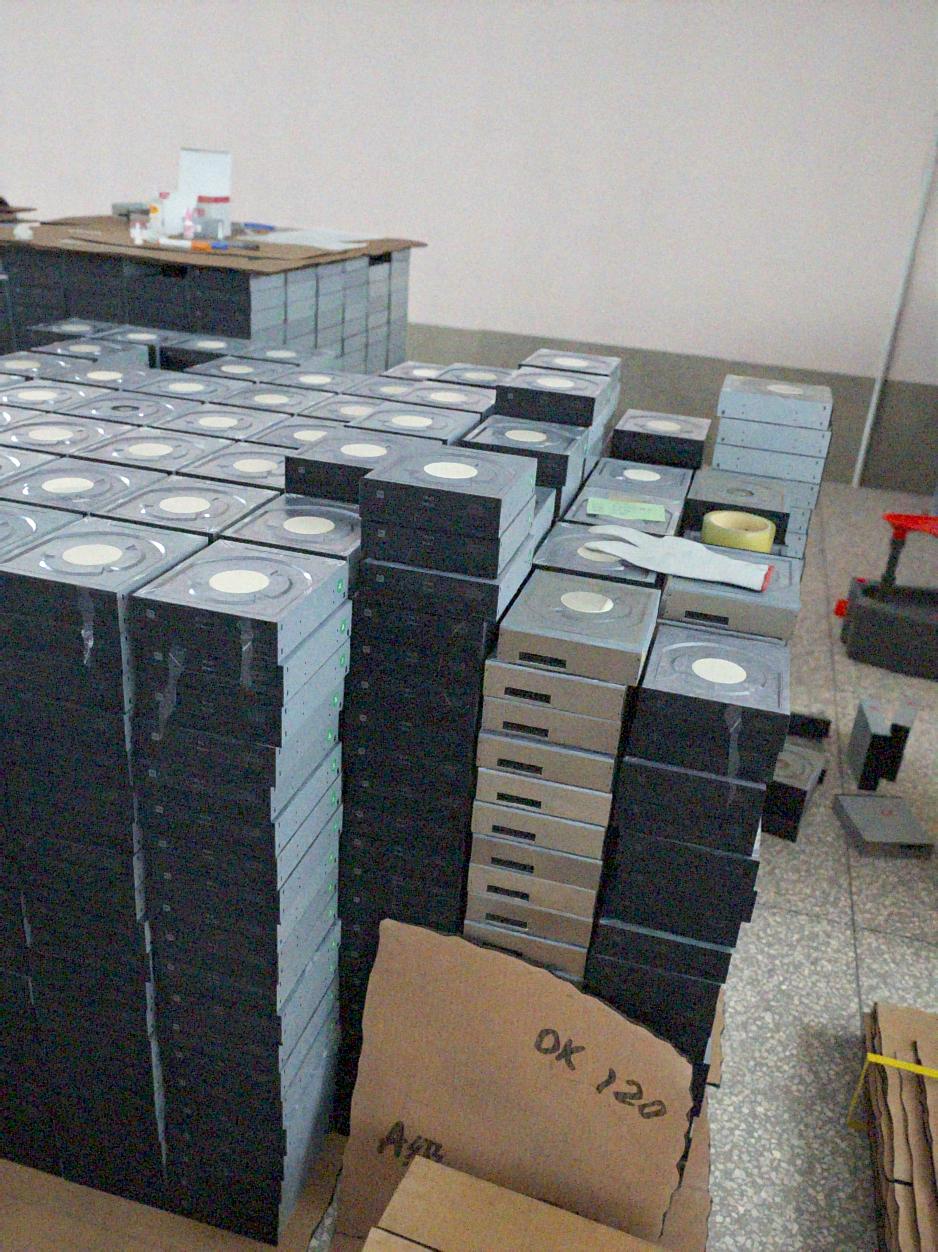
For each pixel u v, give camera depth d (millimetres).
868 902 1968
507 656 1056
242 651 925
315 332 2558
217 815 1003
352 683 1113
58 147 5090
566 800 1099
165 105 4869
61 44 4890
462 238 4739
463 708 1089
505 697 1073
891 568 2939
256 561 1040
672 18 4184
